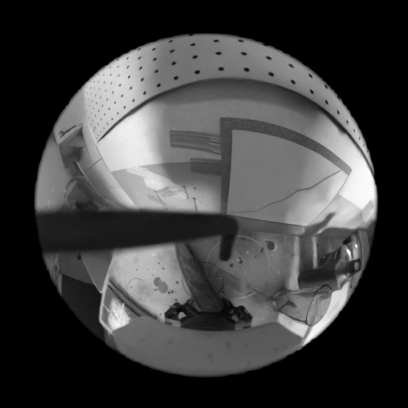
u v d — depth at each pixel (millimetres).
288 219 172
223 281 195
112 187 326
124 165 199
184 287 191
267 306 127
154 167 186
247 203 175
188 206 269
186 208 280
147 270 218
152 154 159
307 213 138
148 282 195
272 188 132
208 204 238
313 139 58
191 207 269
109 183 306
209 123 101
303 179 97
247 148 101
